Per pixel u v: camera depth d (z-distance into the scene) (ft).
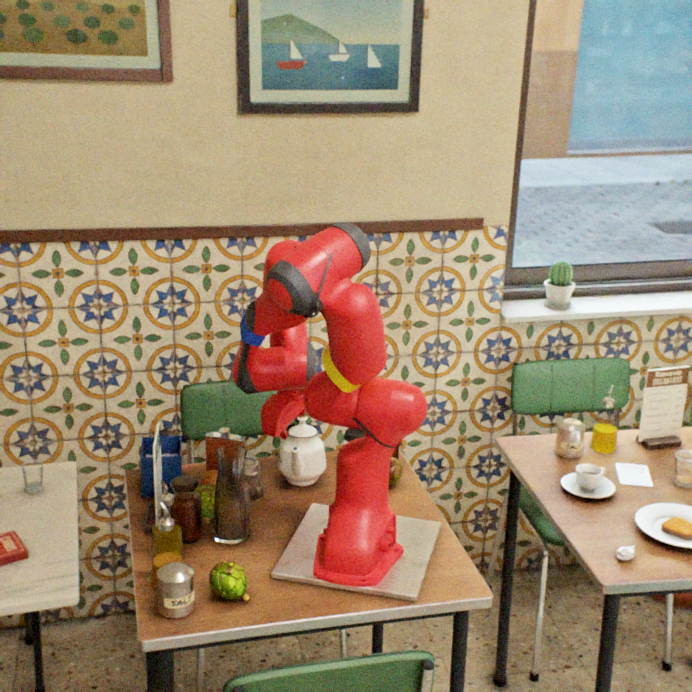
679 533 7.747
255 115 9.443
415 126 9.797
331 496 8.202
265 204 9.742
